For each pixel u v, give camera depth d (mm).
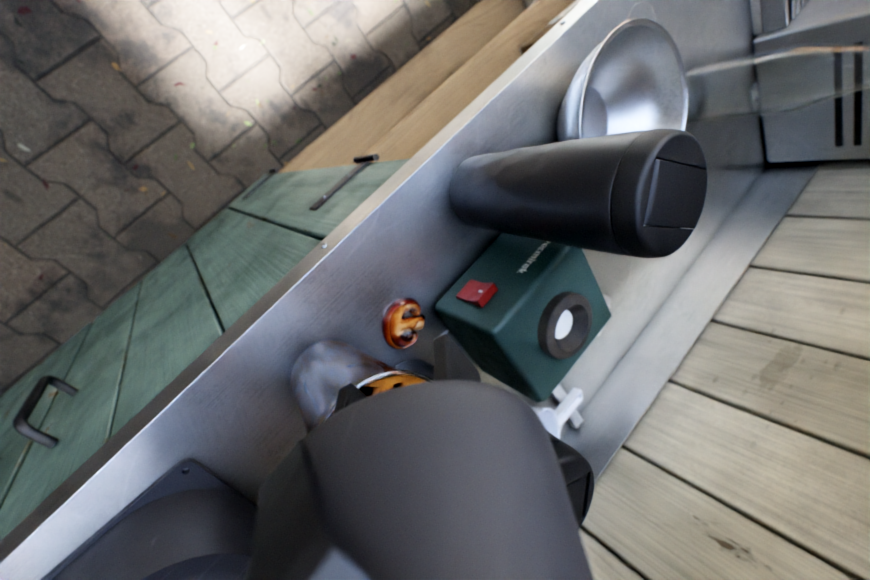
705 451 474
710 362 539
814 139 628
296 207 542
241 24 1003
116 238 970
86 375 544
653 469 489
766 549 391
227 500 323
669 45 404
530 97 411
